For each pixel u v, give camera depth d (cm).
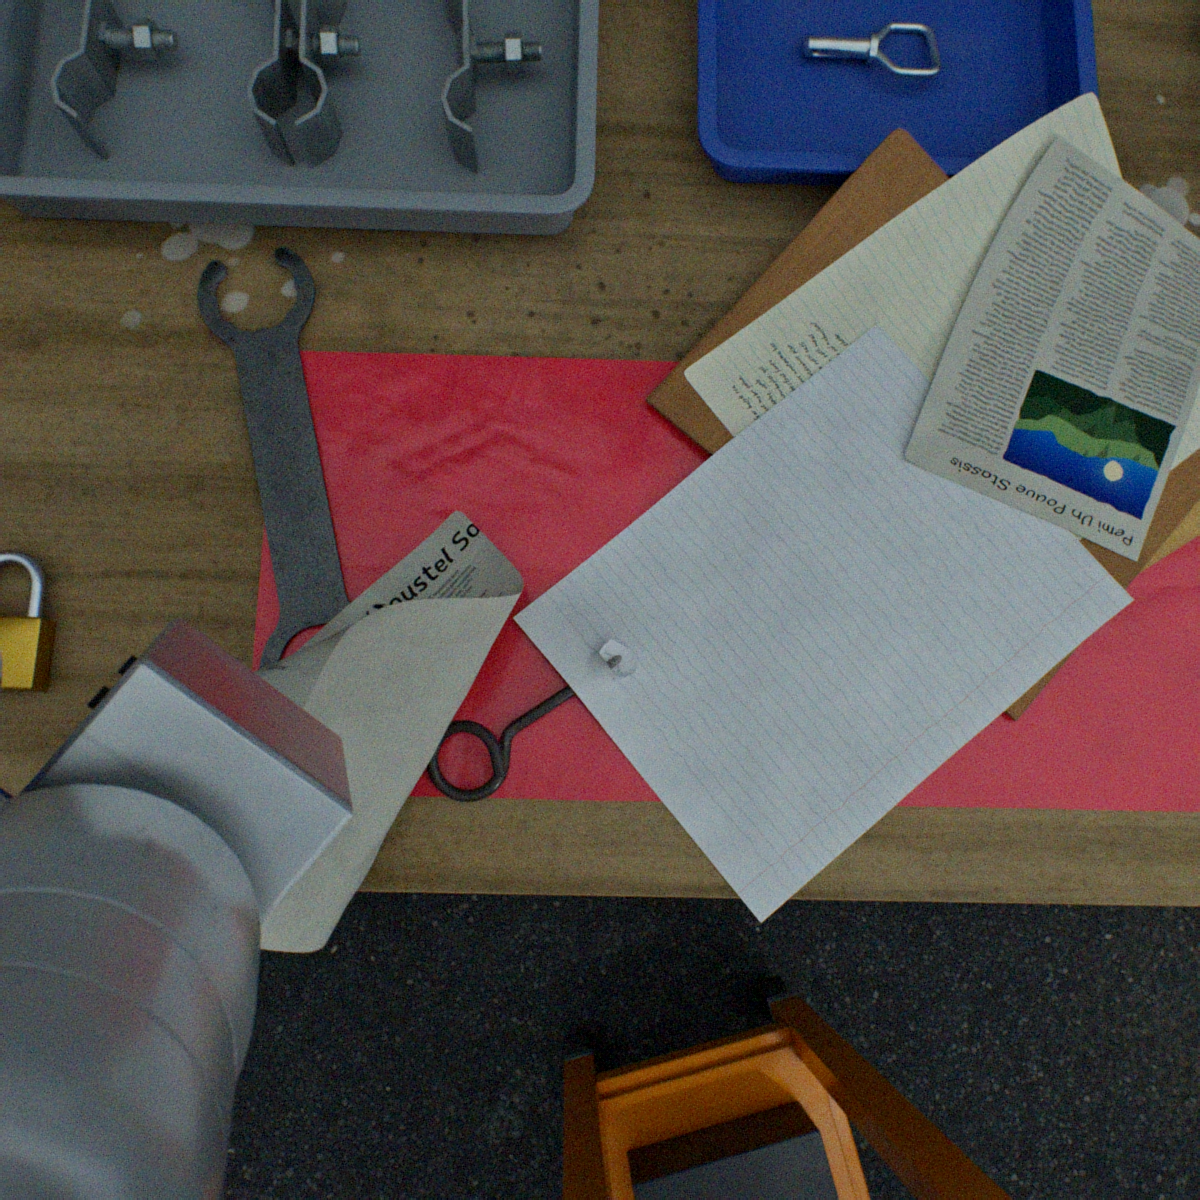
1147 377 59.6
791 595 57.0
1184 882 55.9
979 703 56.5
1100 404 59.3
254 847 24.1
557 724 56.3
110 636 56.7
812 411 58.8
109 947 15.8
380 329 60.5
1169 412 59.3
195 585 57.4
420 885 54.7
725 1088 115.1
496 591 55.3
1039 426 58.9
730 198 62.7
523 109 63.0
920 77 62.5
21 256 60.7
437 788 55.0
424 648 47.3
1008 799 56.3
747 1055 116.9
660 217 62.3
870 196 59.1
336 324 60.5
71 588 57.1
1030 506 57.9
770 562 57.3
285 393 58.9
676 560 58.0
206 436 59.0
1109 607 57.3
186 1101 14.2
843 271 60.0
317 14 61.9
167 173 61.5
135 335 60.0
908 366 59.5
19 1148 11.9
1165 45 65.5
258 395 58.9
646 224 62.2
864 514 57.4
